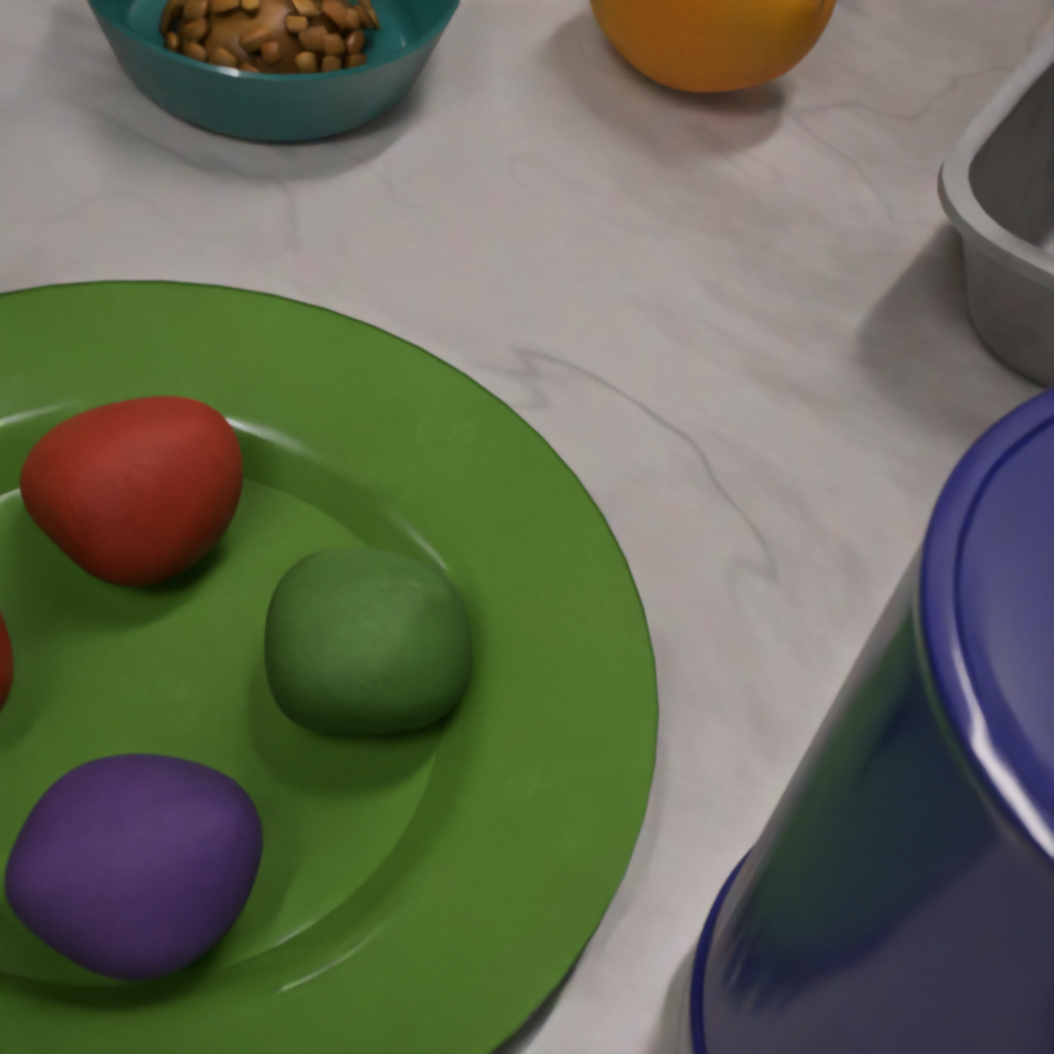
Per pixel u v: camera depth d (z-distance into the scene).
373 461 0.371
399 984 0.299
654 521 0.388
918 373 0.428
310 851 0.325
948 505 0.214
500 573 0.356
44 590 0.352
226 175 0.438
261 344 0.383
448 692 0.327
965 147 0.404
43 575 0.355
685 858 0.338
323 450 0.373
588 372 0.413
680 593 0.377
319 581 0.324
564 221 0.444
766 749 0.356
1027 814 0.189
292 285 0.417
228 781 0.307
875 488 0.403
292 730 0.340
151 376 0.376
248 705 0.343
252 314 0.387
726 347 0.425
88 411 0.350
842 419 0.415
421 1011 0.296
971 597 0.207
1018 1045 0.209
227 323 0.385
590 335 0.421
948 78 0.503
